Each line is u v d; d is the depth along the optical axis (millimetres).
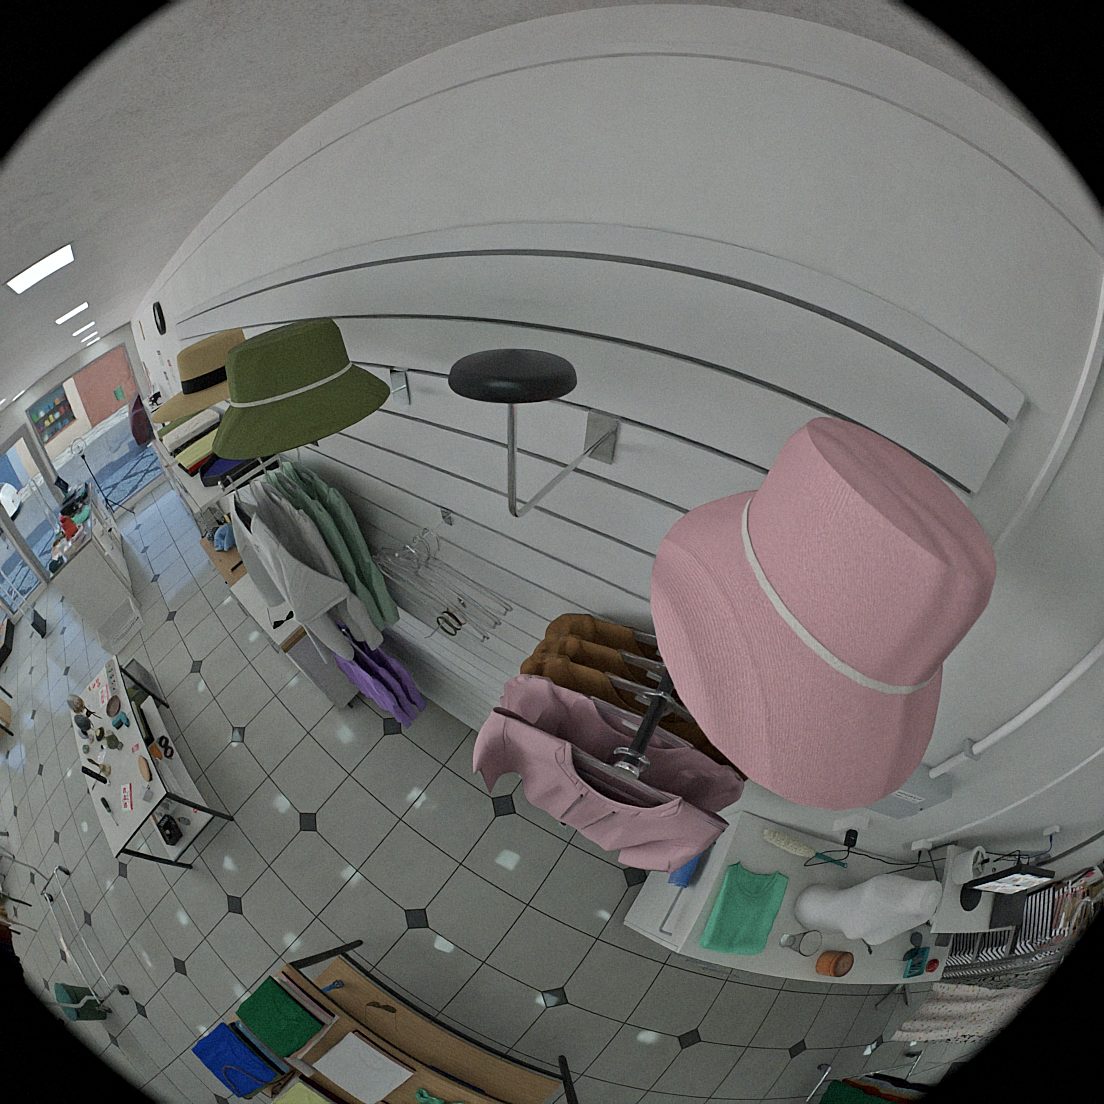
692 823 419
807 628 160
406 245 431
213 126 168
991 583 96
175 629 2275
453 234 391
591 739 607
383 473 846
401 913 1251
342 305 573
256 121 222
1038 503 164
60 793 903
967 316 151
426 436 683
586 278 361
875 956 426
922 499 139
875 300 207
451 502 768
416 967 1039
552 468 573
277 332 398
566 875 1461
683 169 234
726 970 971
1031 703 232
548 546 689
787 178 186
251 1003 345
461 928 1230
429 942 1154
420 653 1571
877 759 133
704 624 203
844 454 153
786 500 174
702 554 234
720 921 700
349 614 1107
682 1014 814
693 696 190
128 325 2404
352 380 445
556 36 141
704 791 521
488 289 429
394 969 1010
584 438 509
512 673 1145
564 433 521
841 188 160
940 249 130
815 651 156
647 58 140
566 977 1048
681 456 446
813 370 292
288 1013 370
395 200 398
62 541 1575
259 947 894
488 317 459
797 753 149
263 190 459
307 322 408
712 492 451
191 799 1276
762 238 247
